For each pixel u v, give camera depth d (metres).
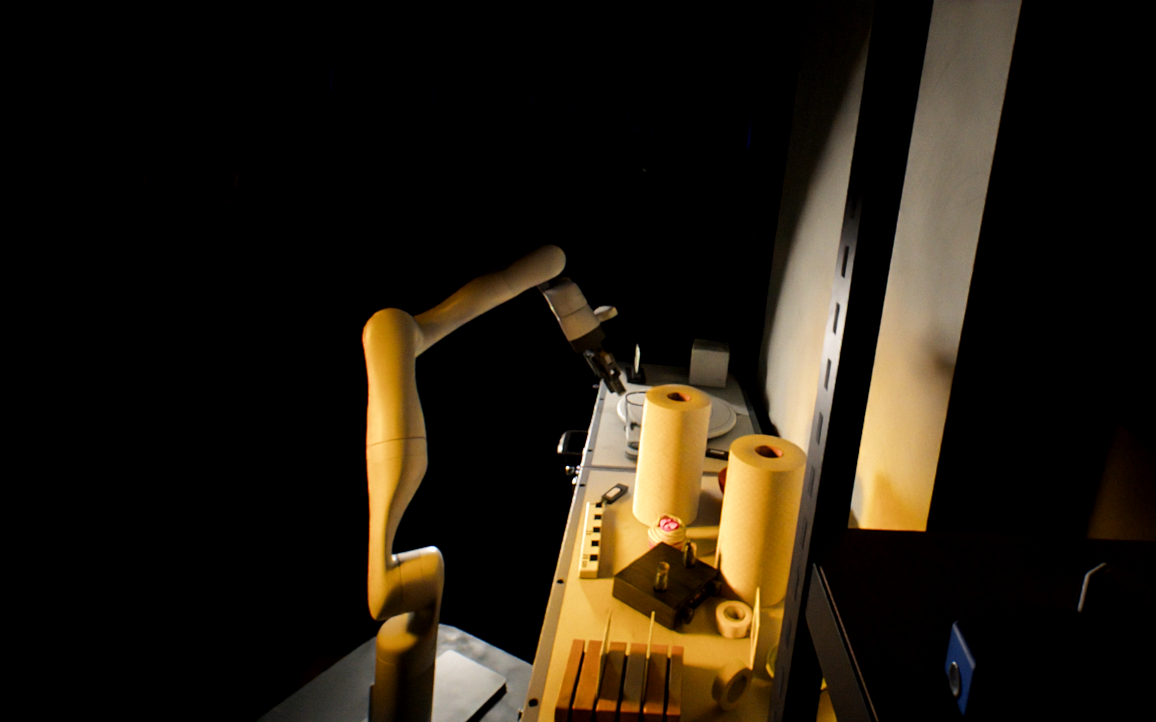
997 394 1.083
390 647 1.063
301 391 3.043
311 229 3.468
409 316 1.219
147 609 1.705
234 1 7.643
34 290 3.879
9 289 3.842
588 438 1.526
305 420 2.783
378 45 8.435
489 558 2.074
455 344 3.913
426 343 1.279
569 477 2.611
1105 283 0.857
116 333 3.419
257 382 3.075
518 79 8.727
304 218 3.386
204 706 1.463
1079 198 0.928
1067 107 0.979
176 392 2.876
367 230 6.264
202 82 7.261
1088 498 0.845
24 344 3.148
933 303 0.868
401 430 1.135
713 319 5.227
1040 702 0.301
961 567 0.444
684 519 1.224
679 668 0.863
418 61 8.528
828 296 1.362
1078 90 0.957
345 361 3.451
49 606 1.674
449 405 3.102
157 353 3.245
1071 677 0.357
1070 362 0.909
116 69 6.109
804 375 1.485
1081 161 0.932
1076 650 0.378
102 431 2.497
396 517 1.094
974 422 1.144
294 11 8.292
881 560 0.440
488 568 2.028
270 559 1.943
